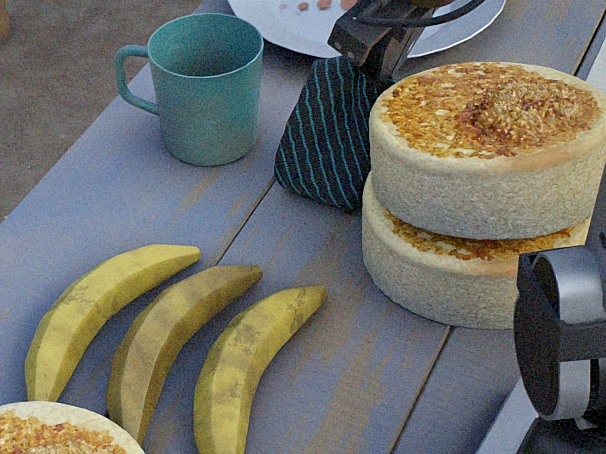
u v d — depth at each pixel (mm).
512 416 719
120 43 2429
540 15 1066
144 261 834
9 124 2254
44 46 2446
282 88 1019
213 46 968
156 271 837
